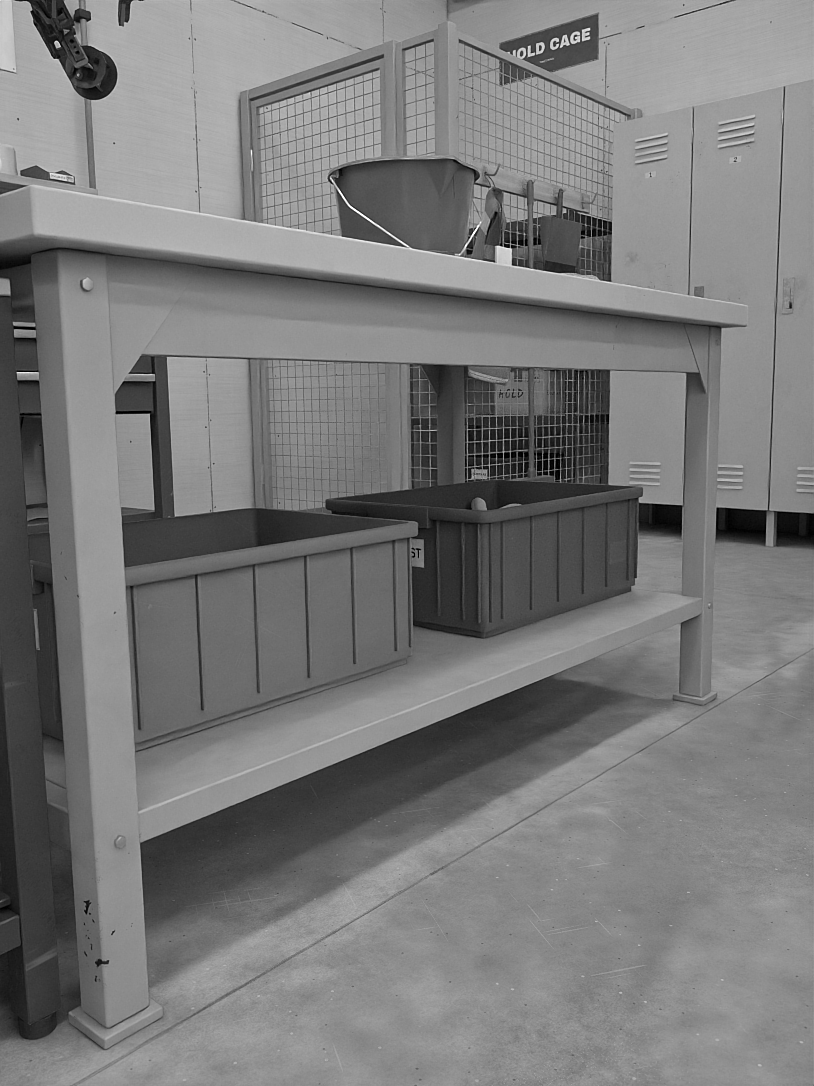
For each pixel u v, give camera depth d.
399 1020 0.975
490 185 3.655
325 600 1.328
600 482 5.045
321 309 1.097
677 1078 0.886
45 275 0.861
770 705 1.956
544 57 4.971
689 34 4.470
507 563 1.655
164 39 4.000
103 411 0.889
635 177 4.217
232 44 4.261
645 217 4.208
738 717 1.885
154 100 3.988
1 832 0.933
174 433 4.194
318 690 1.341
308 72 4.009
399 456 3.919
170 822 0.989
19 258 0.904
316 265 1.028
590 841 1.365
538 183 3.960
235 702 1.221
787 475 3.936
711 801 1.494
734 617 2.746
